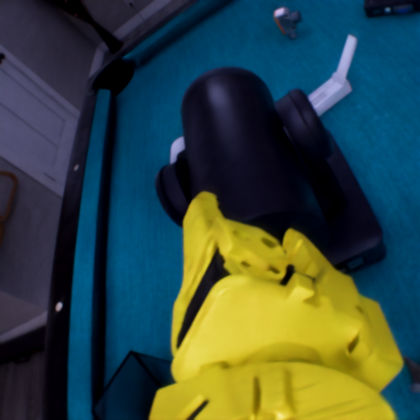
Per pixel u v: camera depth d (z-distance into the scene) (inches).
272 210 7.65
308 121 9.15
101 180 23.64
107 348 17.35
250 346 3.65
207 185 8.94
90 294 17.82
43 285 68.10
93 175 23.85
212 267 4.09
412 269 11.13
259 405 2.74
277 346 3.54
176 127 23.81
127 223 21.57
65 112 102.78
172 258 17.93
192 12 29.45
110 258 20.85
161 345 15.58
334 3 21.13
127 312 17.83
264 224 7.92
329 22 20.37
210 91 10.93
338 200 11.42
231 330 3.59
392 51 16.29
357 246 11.00
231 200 8.13
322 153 9.93
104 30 130.98
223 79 11.13
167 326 15.94
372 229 10.95
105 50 145.27
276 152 8.97
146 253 19.23
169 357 15.01
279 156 8.90
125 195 23.23
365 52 17.35
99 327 17.89
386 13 17.59
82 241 20.57
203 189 9.04
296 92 9.58
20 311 65.31
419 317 10.23
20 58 92.98
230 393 3.11
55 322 18.33
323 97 16.95
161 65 30.62
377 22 17.95
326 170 10.23
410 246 11.55
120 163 25.74
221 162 8.96
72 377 15.47
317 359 3.44
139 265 19.07
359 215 11.43
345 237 11.32
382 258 11.78
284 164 8.75
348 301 3.76
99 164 24.24
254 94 10.70
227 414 2.89
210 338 3.66
